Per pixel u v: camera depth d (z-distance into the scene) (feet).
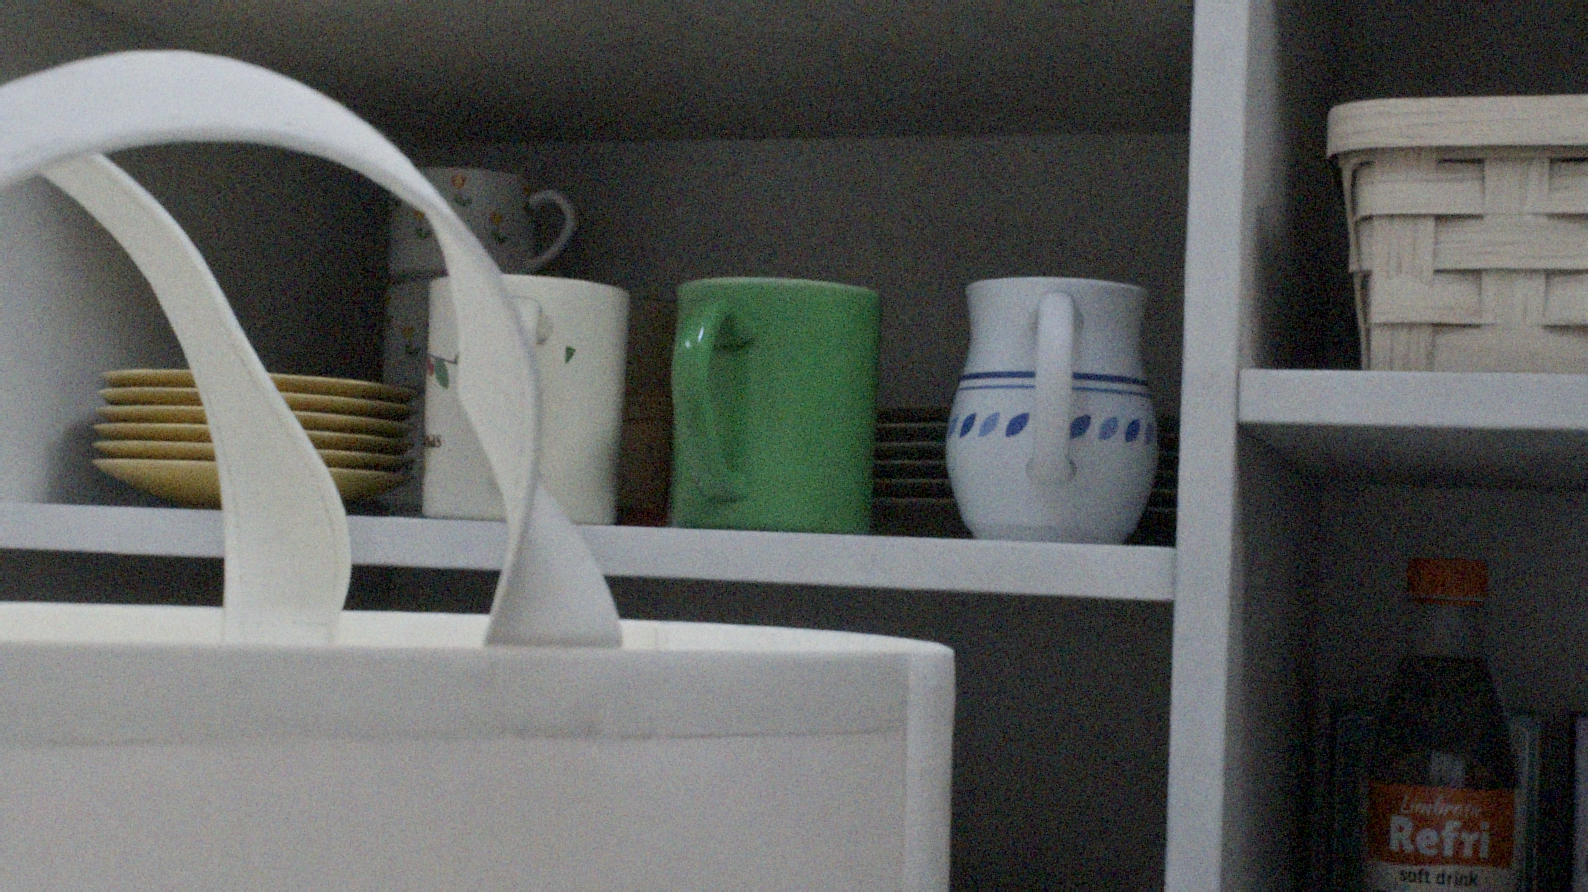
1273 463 2.917
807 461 2.796
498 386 1.464
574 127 4.140
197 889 1.402
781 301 2.796
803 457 2.794
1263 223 2.695
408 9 3.280
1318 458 3.080
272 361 3.890
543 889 1.537
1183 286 3.934
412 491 3.811
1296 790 3.471
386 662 1.477
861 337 2.845
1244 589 2.586
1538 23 3.788
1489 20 3.811
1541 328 2.441
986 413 2.741
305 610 2.003
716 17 3.249
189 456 3.061
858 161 4.120
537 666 1.539
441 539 2.715
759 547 2.598
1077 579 2.489
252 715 1.424
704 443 2.727
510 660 1.528
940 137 4.078
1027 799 3.959
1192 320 2.456
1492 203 2.446
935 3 3.115
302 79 3.812
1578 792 3.408
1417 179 2.465
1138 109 3.767
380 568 4.296
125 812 1.379
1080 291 2.728
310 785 1.445
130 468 3.094
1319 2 3.507
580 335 2.905
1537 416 2.359
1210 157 2.461
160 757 1.392
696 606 4.159
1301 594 3.465
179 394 3.058
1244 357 2.516
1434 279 2.470
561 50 3.506
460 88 3.831
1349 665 3.814
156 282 1.921
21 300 3.215
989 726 3.987
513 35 3.418
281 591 1.984
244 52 3.618
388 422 3.174
